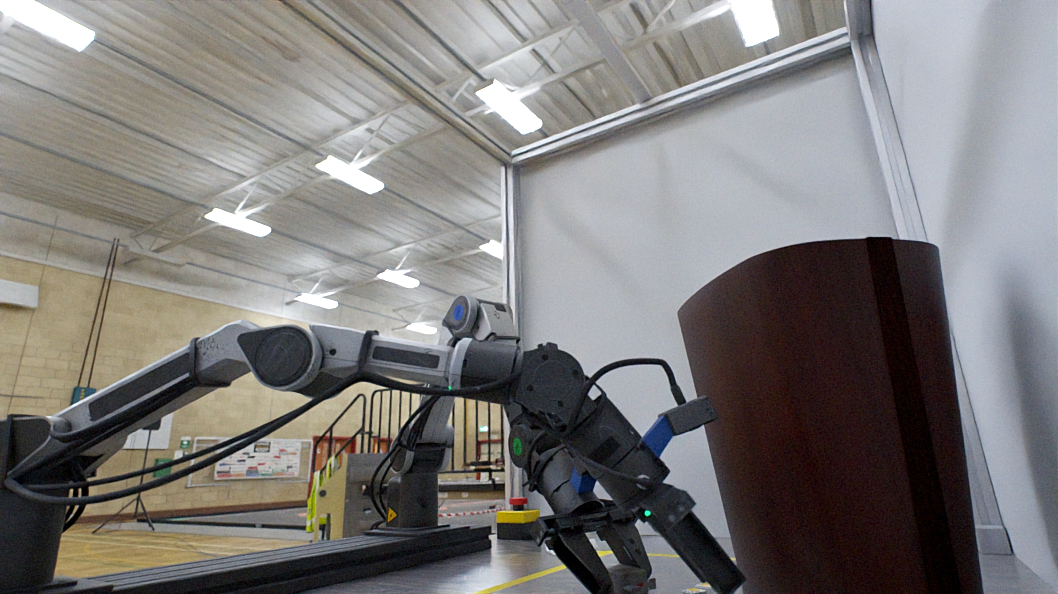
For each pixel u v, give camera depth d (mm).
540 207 1525
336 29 1078
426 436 983
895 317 488
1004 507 800
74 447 507
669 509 431
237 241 16225
